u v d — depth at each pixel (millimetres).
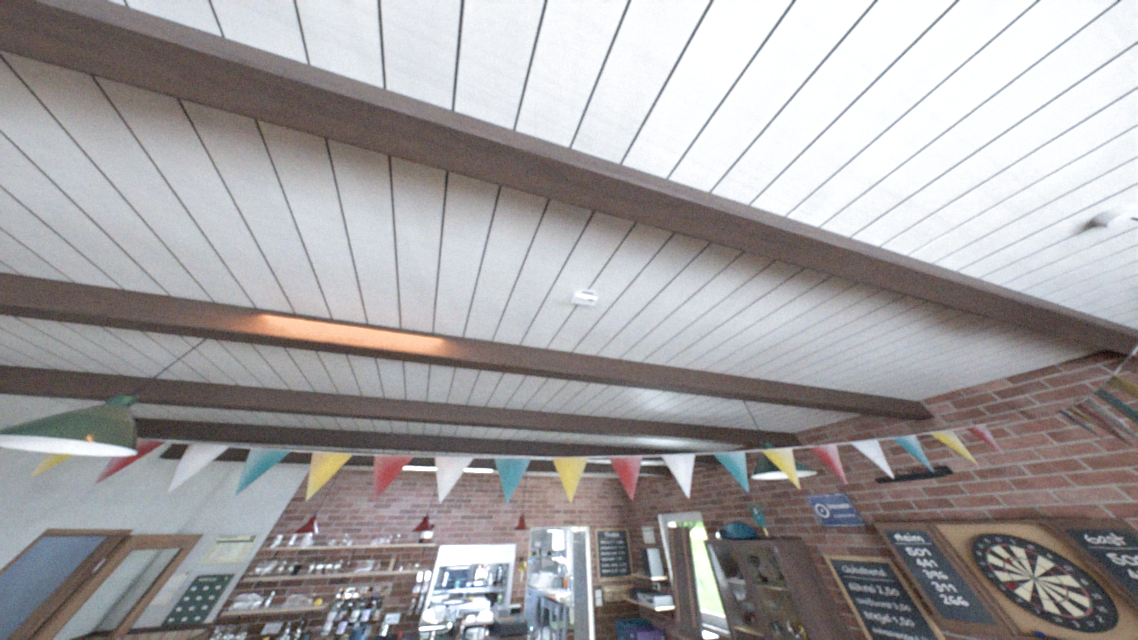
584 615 4346
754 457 3434
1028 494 1800
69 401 2134
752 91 670
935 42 606
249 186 836
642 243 1022
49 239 975
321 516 4086
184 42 488
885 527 2202
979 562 1850
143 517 3086
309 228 953
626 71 638
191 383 1865
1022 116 719
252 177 815
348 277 1138
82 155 763
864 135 749
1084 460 1674
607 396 2195
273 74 519
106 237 972
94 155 763
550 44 600
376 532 4126
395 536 4153
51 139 731
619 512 5241
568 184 691
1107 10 572
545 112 698
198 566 3461
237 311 1238
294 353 1613
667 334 1503
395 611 3639
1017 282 1214
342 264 1083
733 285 1205
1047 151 787
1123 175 844
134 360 1651
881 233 1001
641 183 697
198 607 3205
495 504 4790
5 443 950
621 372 1623
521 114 701
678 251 1054
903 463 2322
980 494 1957
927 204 913
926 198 896
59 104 672
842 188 865
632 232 984
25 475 2090
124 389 1743
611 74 642
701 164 803
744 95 676
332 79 578
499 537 4484
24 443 980
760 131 738
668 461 1525
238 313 1232
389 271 1115
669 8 561
